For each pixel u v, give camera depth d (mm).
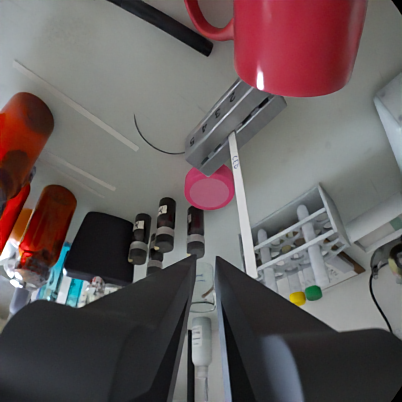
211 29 159
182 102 217
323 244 268
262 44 117
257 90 176
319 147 250
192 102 217
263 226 350
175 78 201
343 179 284
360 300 501
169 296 58
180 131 239
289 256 288
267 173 279
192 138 228
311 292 271
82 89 207
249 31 120
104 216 331
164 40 179
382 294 467
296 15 99
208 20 169
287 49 111
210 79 201
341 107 215
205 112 224
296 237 312
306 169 274
